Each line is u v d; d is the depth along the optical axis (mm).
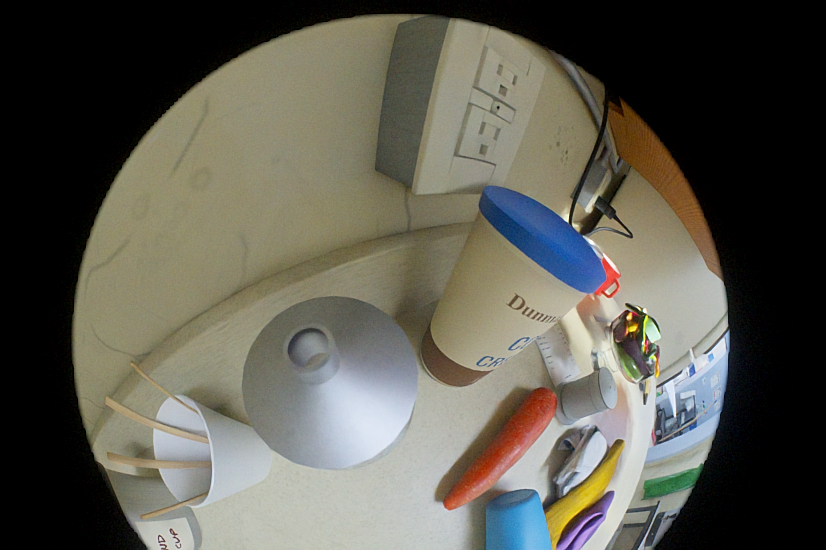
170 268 55
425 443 167
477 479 131
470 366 145
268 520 106
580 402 157
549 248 55
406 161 69
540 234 57
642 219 185
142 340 57
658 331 112
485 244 81
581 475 124
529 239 59
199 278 76
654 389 248
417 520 130
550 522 111
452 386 191
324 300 80
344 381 60
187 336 81
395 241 140
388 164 79
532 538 80
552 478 153
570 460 145
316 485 135
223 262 82
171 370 78
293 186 76
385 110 54
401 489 144
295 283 110
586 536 78
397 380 67
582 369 232
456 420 181
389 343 73
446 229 160
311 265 118
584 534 81
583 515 105
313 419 54
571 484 123
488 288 90
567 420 178
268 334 68
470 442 171
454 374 166
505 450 140
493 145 61
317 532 111
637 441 171
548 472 157
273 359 61
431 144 55
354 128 62
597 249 224
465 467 159
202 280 78
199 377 104
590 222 486
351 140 68
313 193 86
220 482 62
